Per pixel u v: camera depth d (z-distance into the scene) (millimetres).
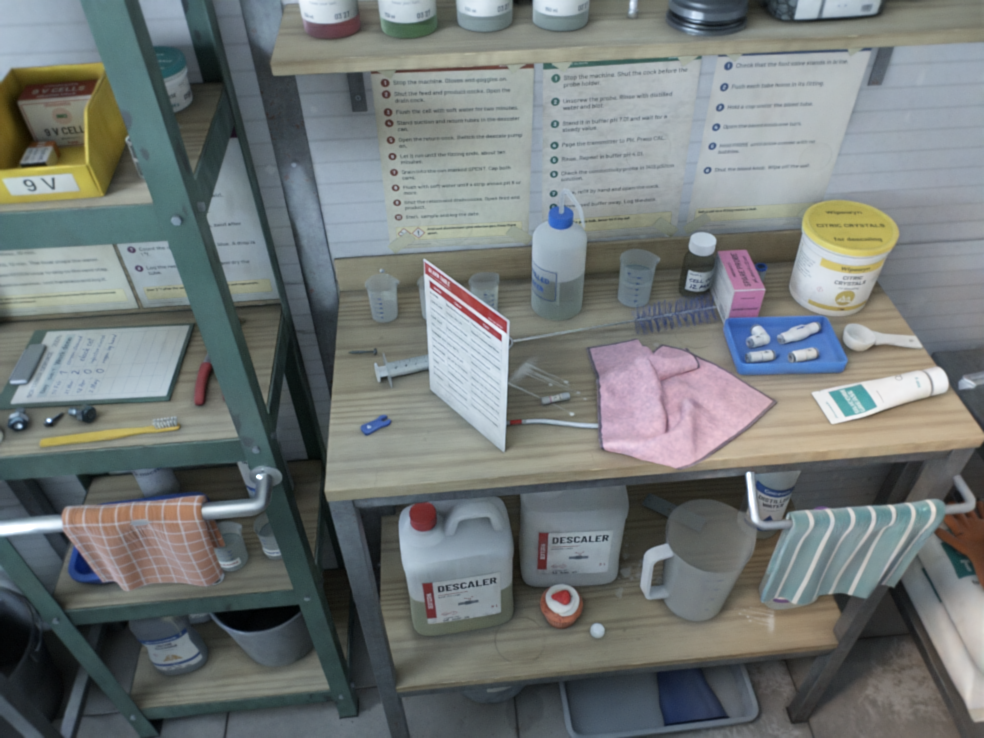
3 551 1169
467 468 997
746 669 1743
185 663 1590
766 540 1578
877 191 1233
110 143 847
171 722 1667
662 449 992
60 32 954
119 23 681
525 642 1428
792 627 1446
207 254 851
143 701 1578
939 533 1604
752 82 1084
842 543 1079
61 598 1316
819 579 1128
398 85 1038
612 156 1142
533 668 1394
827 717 1668
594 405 1072
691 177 1182
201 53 984
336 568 1791
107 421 1083
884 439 1027
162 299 1228
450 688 1399
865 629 1809
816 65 1077
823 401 1071
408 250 1221
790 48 881
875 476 1762
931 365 1124
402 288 1253
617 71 1055
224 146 965
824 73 1086
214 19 949
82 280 1189
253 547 1385
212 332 924
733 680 1720
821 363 1098
